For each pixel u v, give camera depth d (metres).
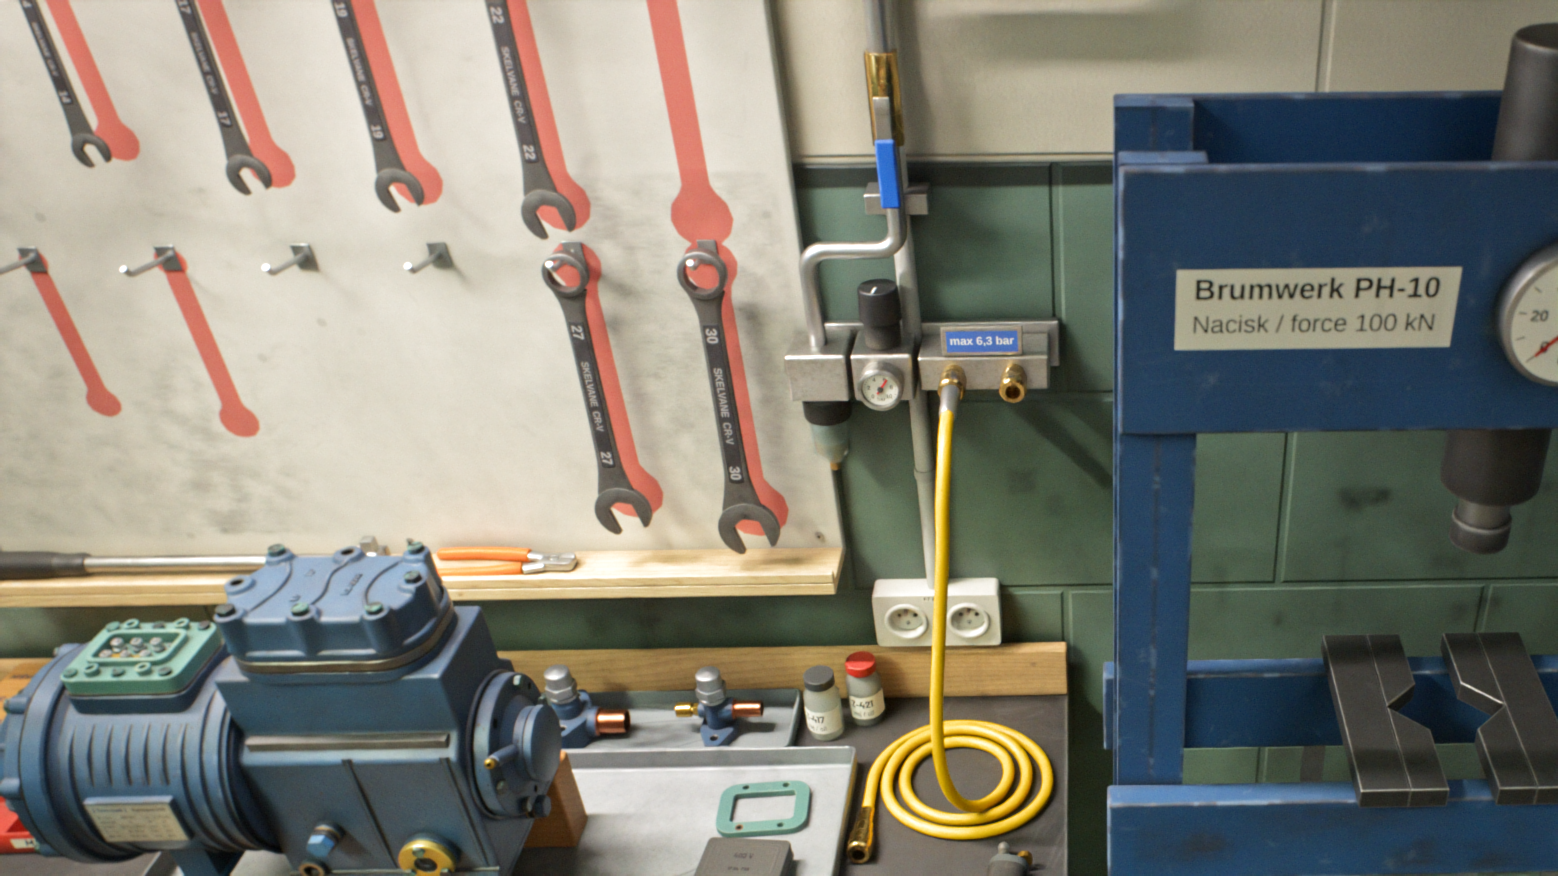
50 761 1.149
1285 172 0.900
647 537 1.504
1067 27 1.213
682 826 1.463
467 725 1.183
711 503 1.480
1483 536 1.155
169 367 1.369
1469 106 1.040
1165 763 1.233
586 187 1.271
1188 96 1.032
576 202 1.278
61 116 1.221
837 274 1.346
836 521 1.498
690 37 1.194
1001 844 1.422
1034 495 1.504
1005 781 1.503
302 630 1.099
